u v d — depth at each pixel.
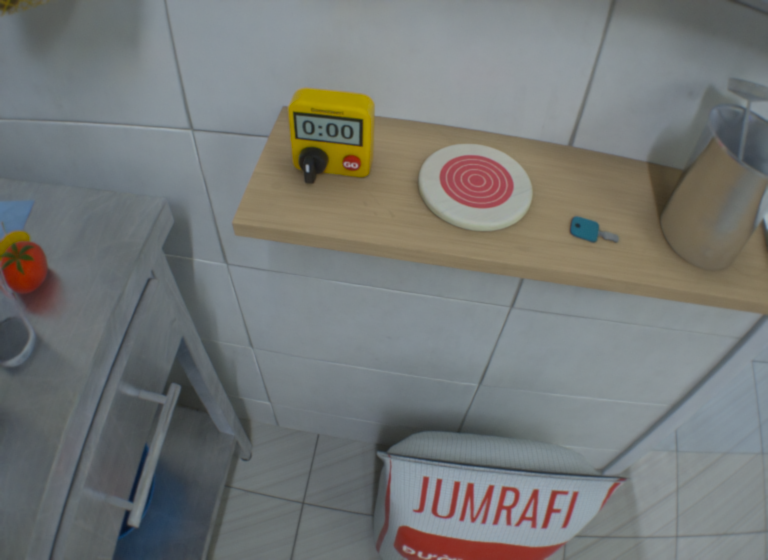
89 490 0.486
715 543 1.149
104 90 0.594
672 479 1.266
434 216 0.497
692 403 0.931
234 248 0.796
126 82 0.581
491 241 0.483
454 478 0.812
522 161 0.543
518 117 0.547
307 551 1.167
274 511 1.220
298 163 0.501
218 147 0.644
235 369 1.123
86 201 0.628
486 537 0.823
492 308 0.810
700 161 0.423
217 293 0.900
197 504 1.031
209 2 0.491
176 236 0.796
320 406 1.196
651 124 0.518
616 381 0.928
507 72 0.508
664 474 1.275
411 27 0.488
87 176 0.720
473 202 0.495
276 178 0.519
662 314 0.758
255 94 0.575
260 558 1.149
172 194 0.724
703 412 1.376
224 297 0.906
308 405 1.203
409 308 0.843
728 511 1.198
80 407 0.489
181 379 1.226
